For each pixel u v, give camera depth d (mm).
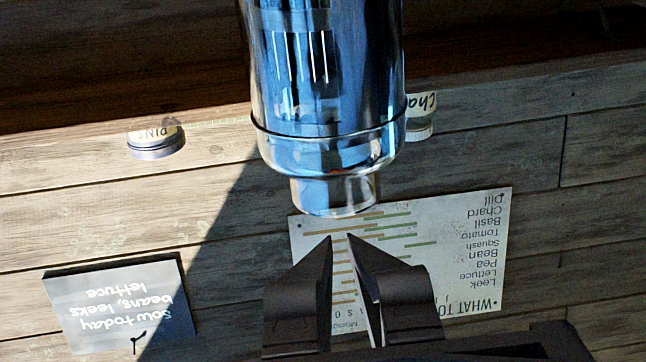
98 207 1011
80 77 892
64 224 1018
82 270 1066
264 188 1035
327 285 263
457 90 994
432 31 929
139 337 1148
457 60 808
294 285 215
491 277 1195
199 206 1036
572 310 1279
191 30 888
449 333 1263
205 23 885
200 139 975
